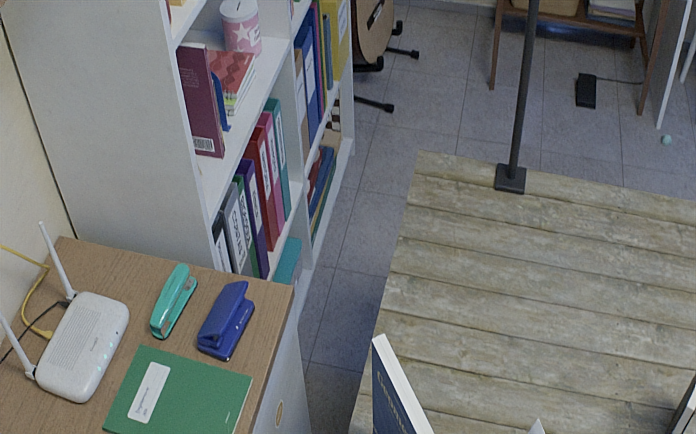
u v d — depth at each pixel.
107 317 1.174
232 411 1.084
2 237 1.175
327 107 2.135
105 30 1.044
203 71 1.273
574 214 1.340
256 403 1.102
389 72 2.880
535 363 1.141
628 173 2.476
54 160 1.272
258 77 1.565
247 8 1.545
